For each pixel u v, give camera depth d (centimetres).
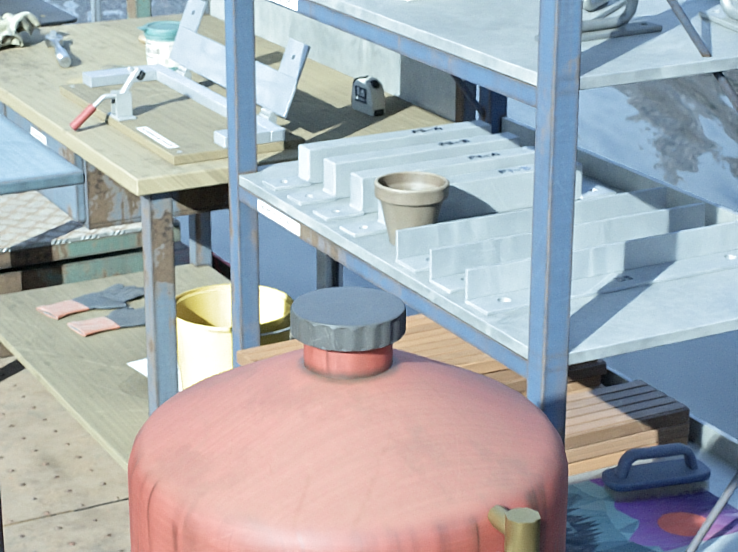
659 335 251.4
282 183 315.9
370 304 124.4
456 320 262.2
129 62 408.9
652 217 286.8
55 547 378.8
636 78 236.8
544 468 122.0
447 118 363.3
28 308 446.6
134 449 125.8
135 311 441.6
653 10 272.1
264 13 430.3
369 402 121.0
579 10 229.3
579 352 245.6
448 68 253.4
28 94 381.0
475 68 247.1
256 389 124.1
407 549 114.1
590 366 320.5
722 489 290.9
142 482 121.8
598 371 321.6
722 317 257.5
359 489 115.8
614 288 267.2
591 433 294.5
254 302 331.7
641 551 271.3
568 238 238.9
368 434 119.0
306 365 124.4
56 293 456.6
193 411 125.7
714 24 262.7
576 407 302.9
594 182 319.2
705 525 268.3
